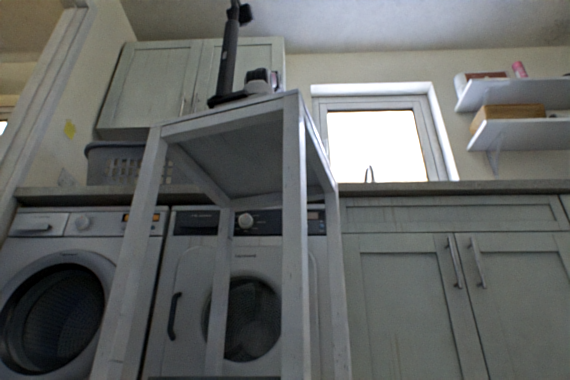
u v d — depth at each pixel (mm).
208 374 953
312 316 1101
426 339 1094
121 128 1935
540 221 1256
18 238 1336
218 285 1071
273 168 1052
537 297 1138
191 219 1334
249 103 827
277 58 2136
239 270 1186
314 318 1098
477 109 2236
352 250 1240
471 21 2365
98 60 2026
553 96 2135
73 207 1389
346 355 867
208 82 2077
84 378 1094
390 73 2472
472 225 1262
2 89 2601
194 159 1018
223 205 1181
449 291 1154
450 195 1331
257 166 1044
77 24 1848
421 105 2464
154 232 1315
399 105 2476
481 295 1142
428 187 1302
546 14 2315
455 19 2355
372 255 1236
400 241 1247
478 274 1176
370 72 2487
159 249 1285
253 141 944
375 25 2403
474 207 1305
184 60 2184
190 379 643
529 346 1069
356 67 2518
